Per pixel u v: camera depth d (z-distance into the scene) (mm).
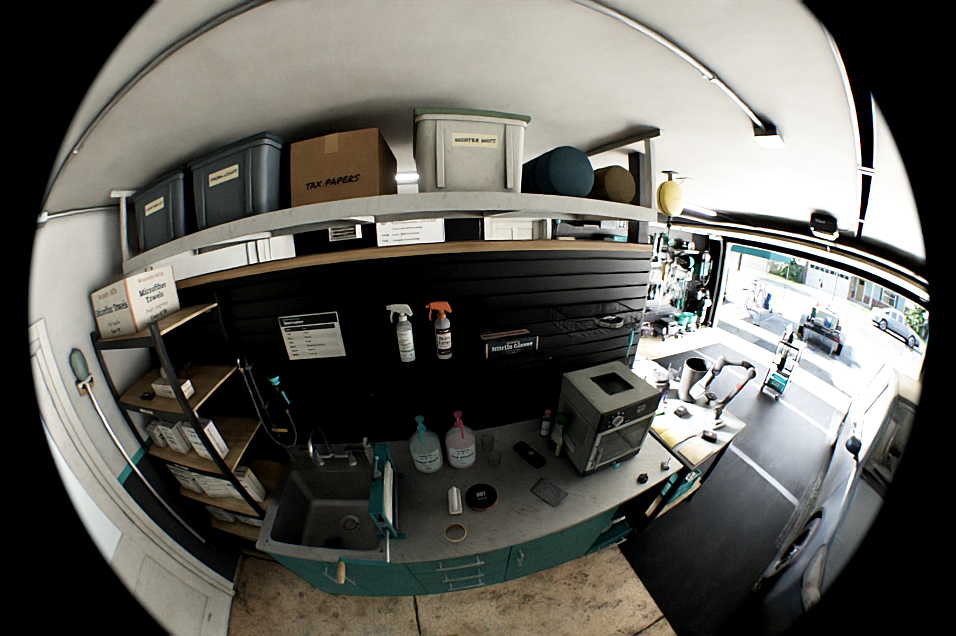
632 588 858
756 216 1962
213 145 521
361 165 721
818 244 1162
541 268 1129
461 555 739
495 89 623
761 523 801
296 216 636
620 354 1417
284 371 1001
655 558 1016
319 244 3020
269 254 2301
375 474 825
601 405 984
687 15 154
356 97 580
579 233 3792
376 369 1115
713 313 4722
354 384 1116
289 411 1064
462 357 1034
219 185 548
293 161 667
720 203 1900
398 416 1205
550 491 1010
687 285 4772
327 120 689
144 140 218
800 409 1687
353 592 822
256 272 837
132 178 318
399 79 525
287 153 700
